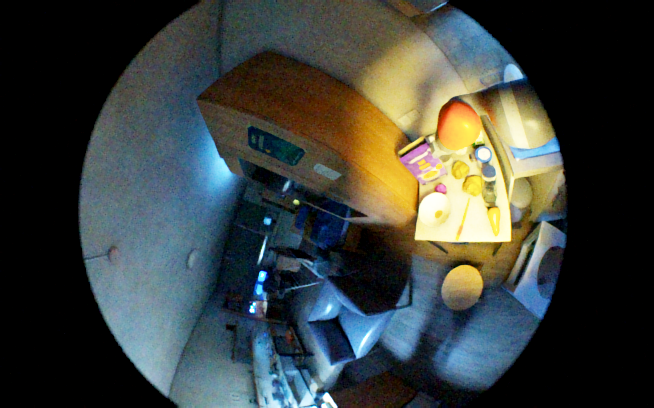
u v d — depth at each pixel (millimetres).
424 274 1049
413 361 571
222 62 436
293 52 448
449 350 386
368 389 442
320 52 439
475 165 403
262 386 803
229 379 649
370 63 445
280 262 3763
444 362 331
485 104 81
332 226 2018
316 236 2259
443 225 534
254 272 4032
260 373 1104
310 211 3282
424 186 715
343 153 556
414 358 590
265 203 4459
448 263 868
